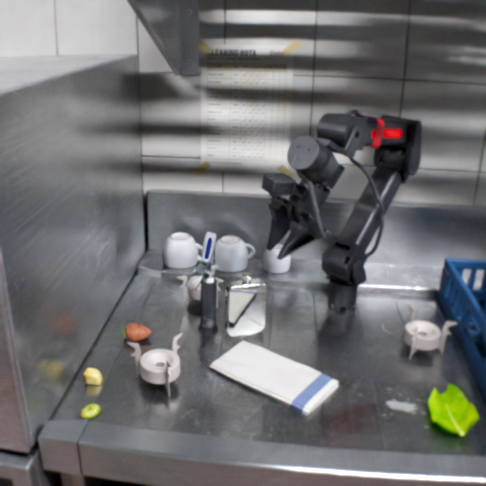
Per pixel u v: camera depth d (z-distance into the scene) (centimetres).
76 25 125.4
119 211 113.5
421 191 124.8
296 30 117.3
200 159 131.9
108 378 91.9
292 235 96.5
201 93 126.0
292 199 97.5
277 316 110.9
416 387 87.8
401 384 88.8
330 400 85.7
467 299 96.9
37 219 74.1
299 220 97.8
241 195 130.6
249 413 83.4
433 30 111.8
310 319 109.5
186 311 113.2
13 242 67.4
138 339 101.5
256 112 125.3
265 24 118.0
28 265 72.1
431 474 67.5
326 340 102.2
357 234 108.4
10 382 69.8
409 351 97.8
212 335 104.6
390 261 129.0
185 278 113.4
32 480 75.4
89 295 97.5
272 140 126.9
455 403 81.4
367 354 97.3
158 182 135.9
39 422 77.5
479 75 113.1
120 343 102.2
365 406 84.0
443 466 68.6
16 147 66.7
